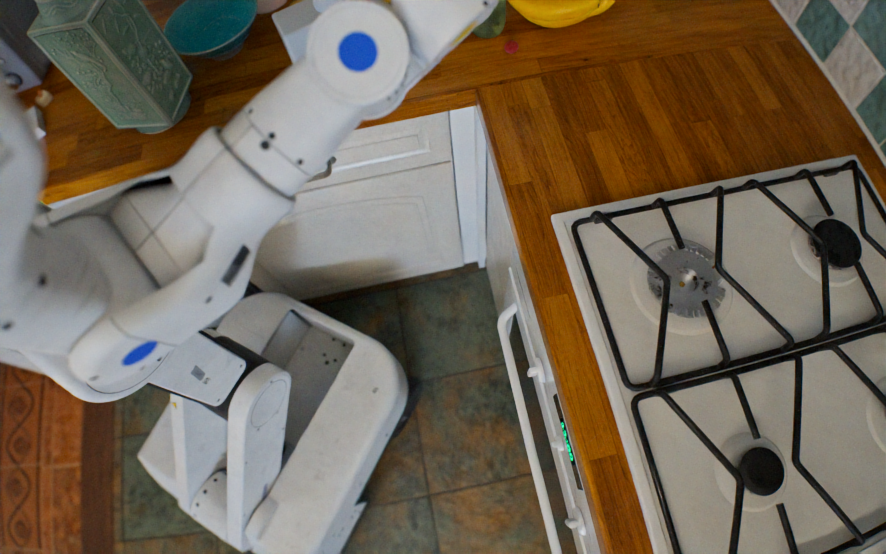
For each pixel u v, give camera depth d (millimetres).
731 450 508
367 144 864
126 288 325
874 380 527
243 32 764
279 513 1000
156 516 1350
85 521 1345
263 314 1193
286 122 345
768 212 629
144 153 759
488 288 1584
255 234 385
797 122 699
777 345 556
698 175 670
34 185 201
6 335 240
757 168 669
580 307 596
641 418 535
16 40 769
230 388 800
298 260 1224
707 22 797
